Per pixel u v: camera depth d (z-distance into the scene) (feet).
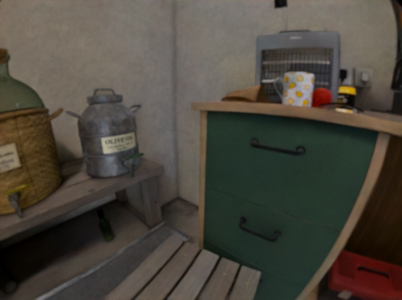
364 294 1.091
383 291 0.950
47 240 1.841
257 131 1.206
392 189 1.564
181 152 4.388
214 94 3.275
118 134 1.715
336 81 1.250
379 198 1.728
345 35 1.529
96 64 2.325
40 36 1.453
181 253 1.436
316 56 1.293
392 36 1.057
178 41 3.448
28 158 1.023
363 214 1.937
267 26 2.212
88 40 2.070
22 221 0.910
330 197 0.958
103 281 1.443
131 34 2.643
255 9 2.211
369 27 1.243
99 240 2.060
